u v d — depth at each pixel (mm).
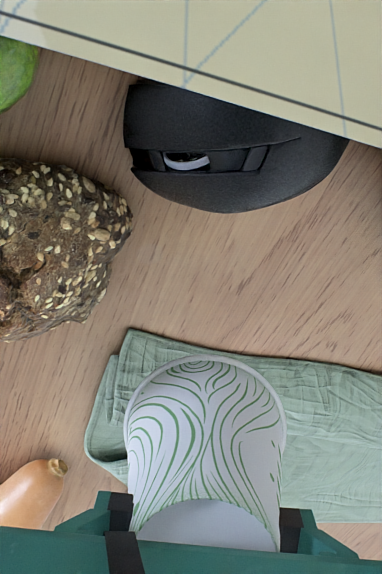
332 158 316
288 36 220
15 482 477
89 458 498
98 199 334
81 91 316
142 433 310
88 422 472
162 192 342
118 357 424
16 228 320
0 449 481
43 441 480
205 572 216
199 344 433
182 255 385
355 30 235
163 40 199
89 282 363
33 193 319
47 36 184
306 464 530
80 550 222
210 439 281
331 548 249
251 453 282
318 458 528
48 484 472
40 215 322
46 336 415
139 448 302
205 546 232
